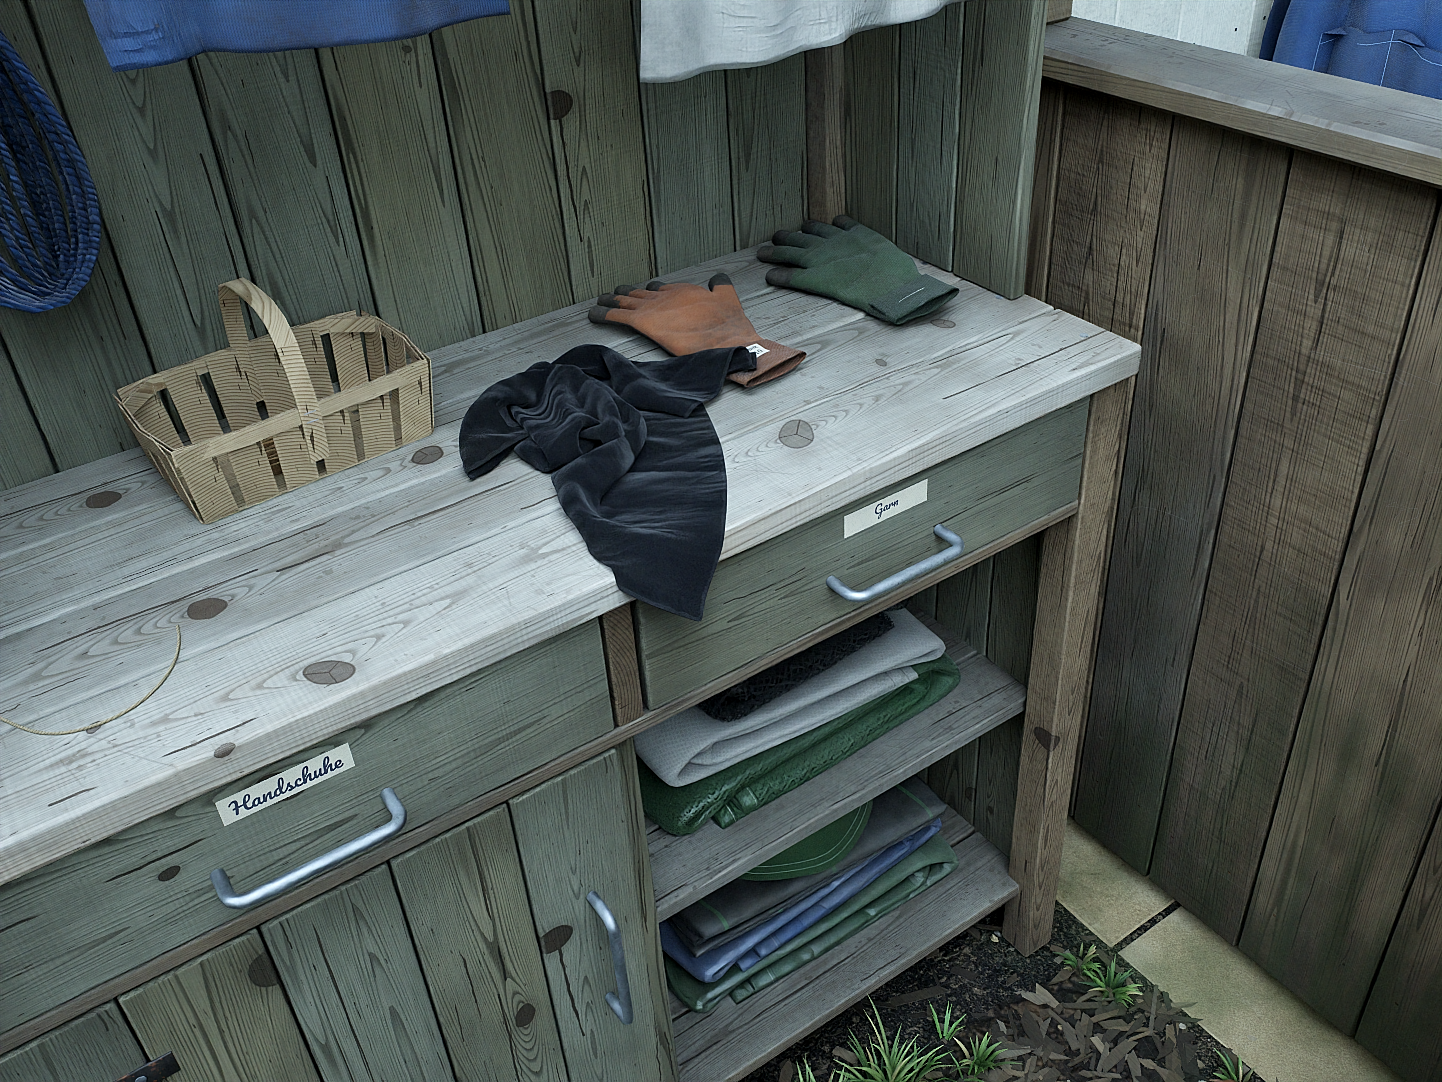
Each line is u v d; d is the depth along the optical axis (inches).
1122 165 51.16
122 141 39.73
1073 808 70.11
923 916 61.56
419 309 48.01
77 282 37.96
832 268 50.31
